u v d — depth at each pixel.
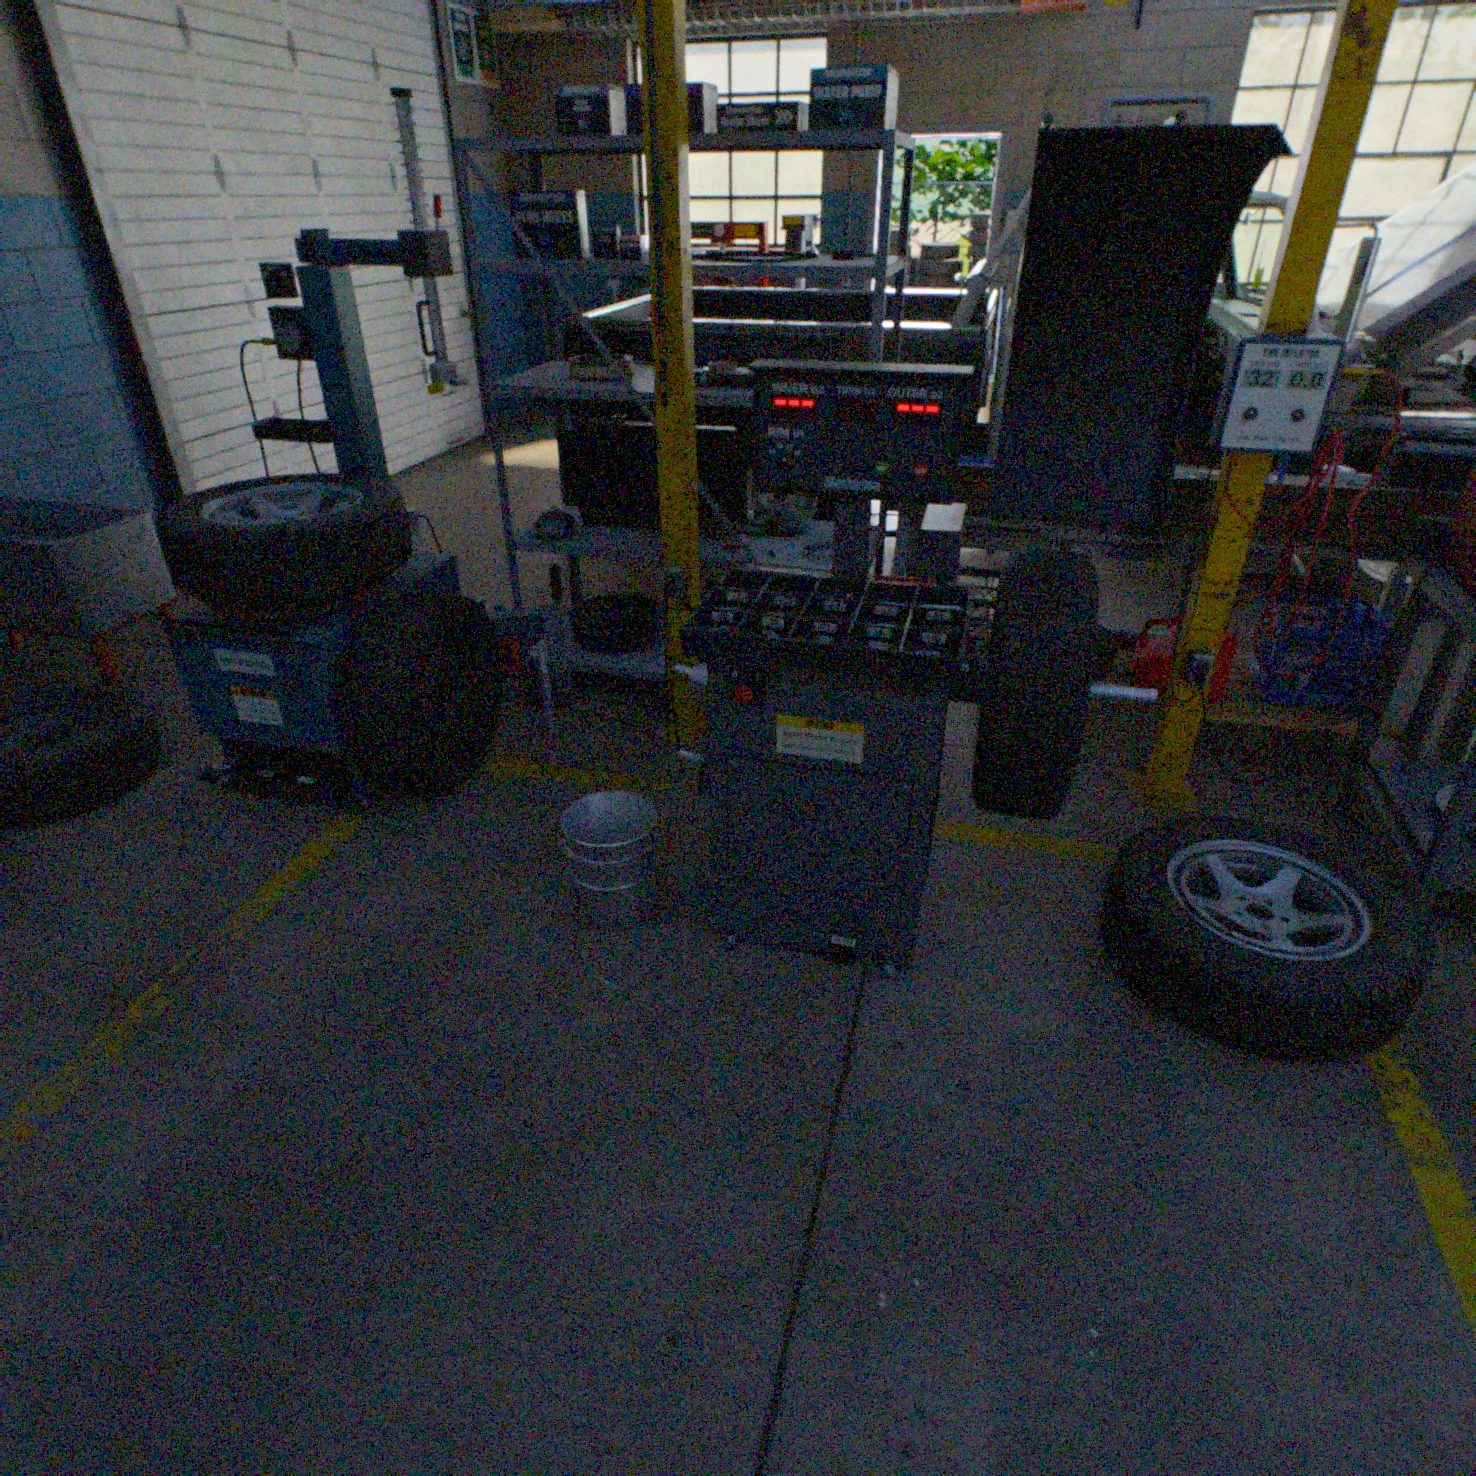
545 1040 2.261
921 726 2.099
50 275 4.287
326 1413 1.576
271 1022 2.317
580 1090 2.135
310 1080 2.164
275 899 2.721
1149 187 2.038
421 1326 1.694
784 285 7.753
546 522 3.552
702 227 7.373
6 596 3.563
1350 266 4.817
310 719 2.907
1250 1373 1.621
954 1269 1.777
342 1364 1.641
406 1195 1.915
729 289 6.166
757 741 2.232
